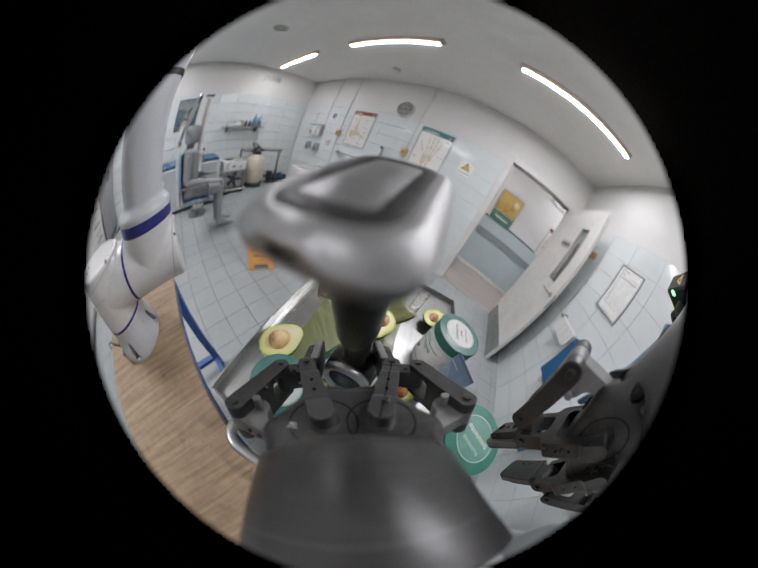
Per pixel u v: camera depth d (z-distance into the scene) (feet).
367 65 4.038
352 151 8.390
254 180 8.257
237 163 6.139
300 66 3.943
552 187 4.504
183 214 4.128
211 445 0.388
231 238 4.839
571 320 3.128
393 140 7.153
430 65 3.037
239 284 3.864
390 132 7.005
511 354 5.250
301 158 10.267
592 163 2.156
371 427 0.192
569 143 2.530
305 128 9.009
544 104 1.862
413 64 3.292
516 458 1.804
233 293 3.583
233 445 0.373
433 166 6.908
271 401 0.244
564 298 3.893
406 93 5.543
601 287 2.274
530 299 4.972
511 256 10.337
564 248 4.019
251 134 6.618
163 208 0.407
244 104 4.413
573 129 1.748
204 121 2.113
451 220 7.604
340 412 0.219
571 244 3.627
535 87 1.448
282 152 9.807
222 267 3.883
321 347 0.443
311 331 1.151
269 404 0.235
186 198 2.640
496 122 4.537
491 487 1.525
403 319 1.571
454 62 2.344
